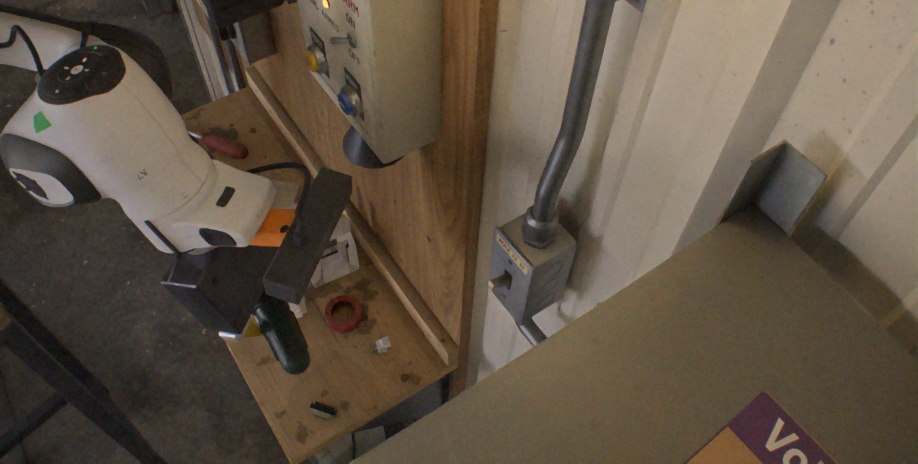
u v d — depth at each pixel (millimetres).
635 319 337
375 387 1001
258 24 1062
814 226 379
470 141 641
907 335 352
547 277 607
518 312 643
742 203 376
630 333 332
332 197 591
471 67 573
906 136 305
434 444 297
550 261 586
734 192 354
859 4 298
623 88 471
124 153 504
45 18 605
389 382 1006
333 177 603
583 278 650
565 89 537
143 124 505
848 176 343
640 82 453
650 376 319
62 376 1210
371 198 1030
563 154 510
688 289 348
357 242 1151
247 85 1497
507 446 297
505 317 877
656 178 492
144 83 509
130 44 593
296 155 1260
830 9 311
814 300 346
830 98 336
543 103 569
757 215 378
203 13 1585
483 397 310
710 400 312
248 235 563
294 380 1002
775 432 212
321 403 983
